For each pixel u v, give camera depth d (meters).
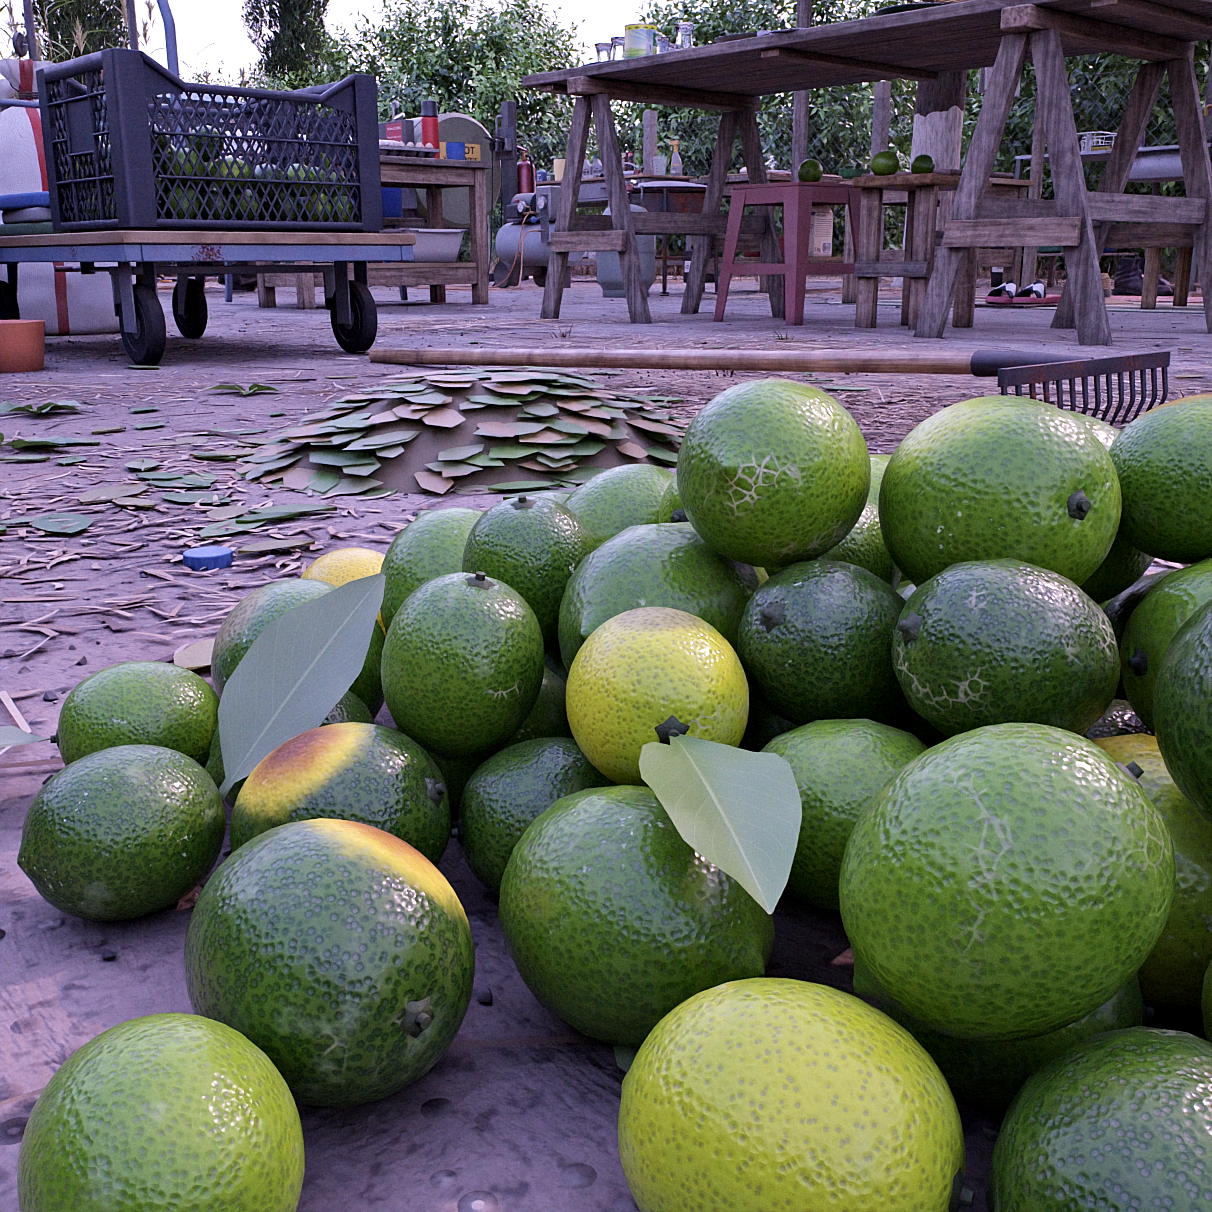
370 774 0.348
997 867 0.224
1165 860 0.231
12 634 0.660
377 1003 0.266
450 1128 0.286
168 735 0.440
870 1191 0.210
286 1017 0.264
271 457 1.165
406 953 0.271
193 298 3.152
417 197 9.198
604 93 3.814
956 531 0.343
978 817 0.228
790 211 3.649
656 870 0.288
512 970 0.349
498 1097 0.296
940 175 3.319
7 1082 0.302
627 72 3.686
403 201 9.196
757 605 0.357
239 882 0.281
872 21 3.022
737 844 0.273
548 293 4.113
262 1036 0.266
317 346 2.887
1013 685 0.302
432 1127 0.286
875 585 0.353
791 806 0.279
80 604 0.718
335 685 0.403
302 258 2.418
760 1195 0.212
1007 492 0.335
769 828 0.274
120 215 2.262
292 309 5.109
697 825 0.274
